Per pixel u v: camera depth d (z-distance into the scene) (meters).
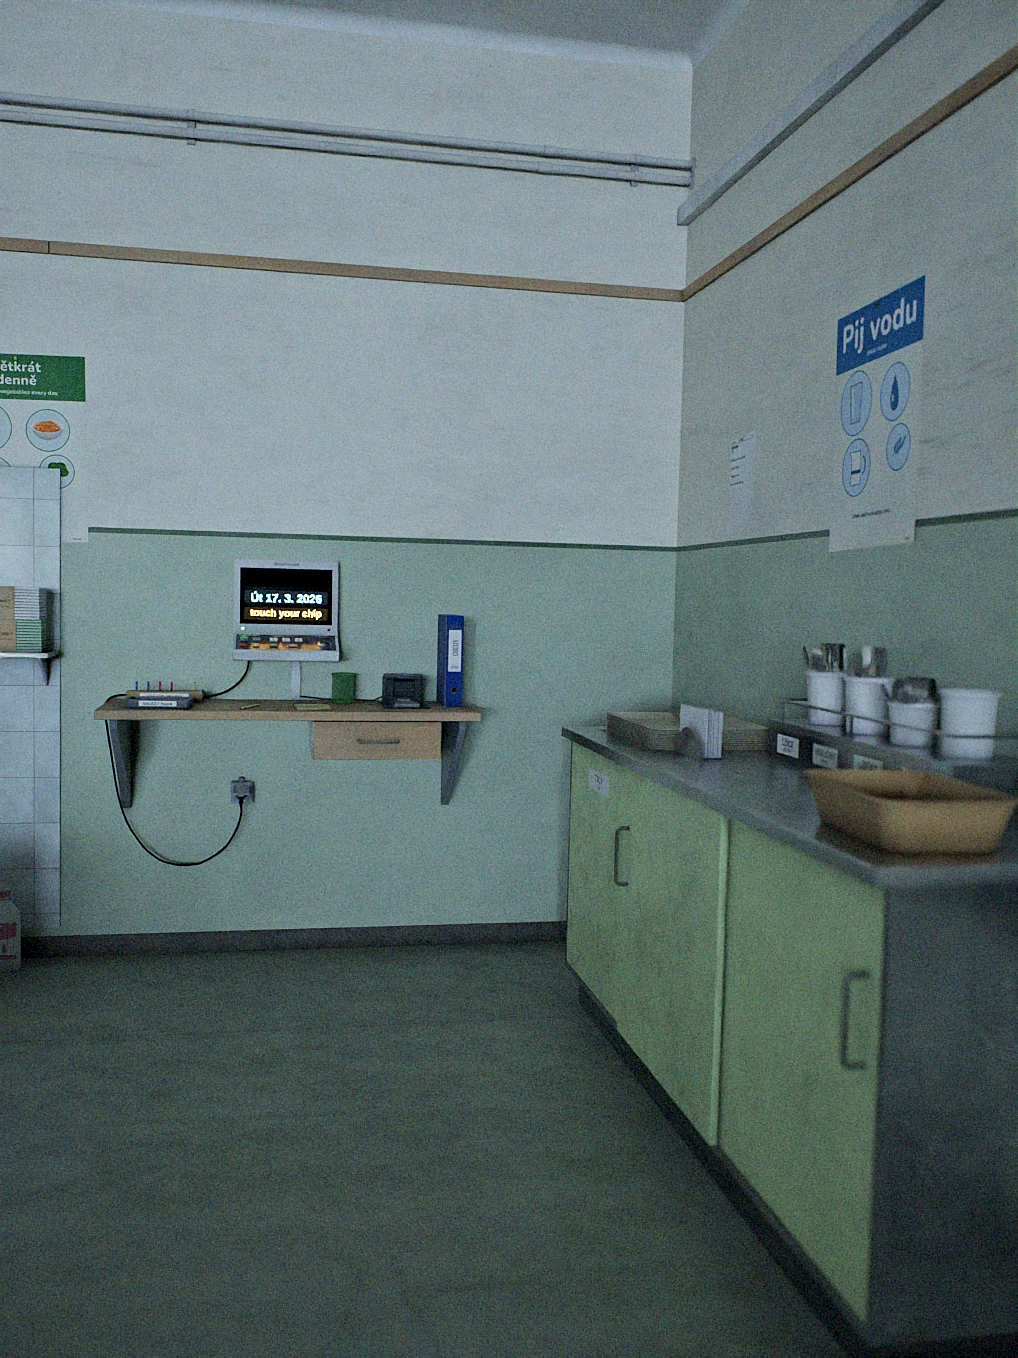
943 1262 1.813
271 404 3.984
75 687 3.924
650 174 4.126
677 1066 2.595
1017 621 2.333
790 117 3.290
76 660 3.919
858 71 2.965
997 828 1.852
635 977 2.895
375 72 3.975
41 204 3.804
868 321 2.928
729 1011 2.359
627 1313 2.057
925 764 2.279
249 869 4.074
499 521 4.159
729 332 3.817
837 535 3.069
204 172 3.893
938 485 2.614
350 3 3.849
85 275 3.844
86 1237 2.256
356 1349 1.941
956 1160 1.806
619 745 3.155
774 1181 2.143
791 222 3.333
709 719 2.911
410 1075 3.057
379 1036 3.323
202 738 4.014
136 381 3.896
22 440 3.840
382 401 4.053
